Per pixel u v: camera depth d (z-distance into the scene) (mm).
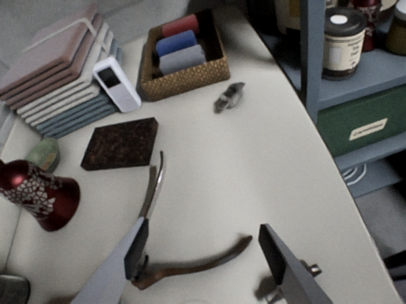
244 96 418
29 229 393
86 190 404
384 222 984
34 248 366
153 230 327
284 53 576
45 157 488
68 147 488
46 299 307
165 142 410
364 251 235
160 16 656
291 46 585
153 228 328
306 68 398
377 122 647
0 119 456
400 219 965
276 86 410
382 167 1031
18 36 557
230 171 344
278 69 433
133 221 343
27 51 475
